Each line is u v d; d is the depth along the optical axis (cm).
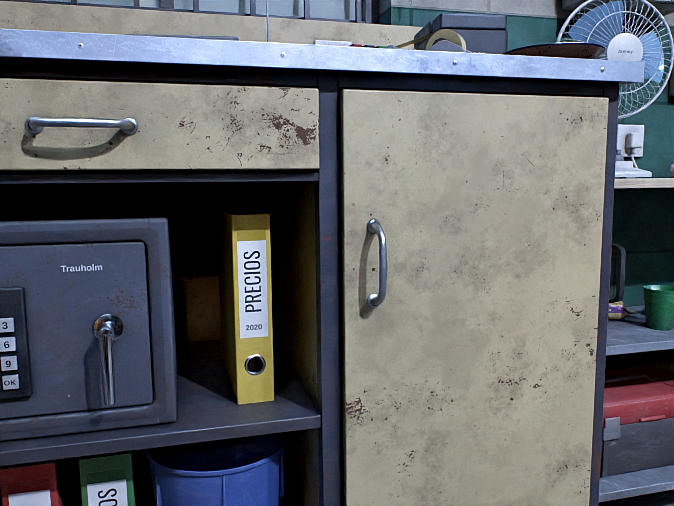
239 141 78.2
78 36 70.3
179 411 90.3
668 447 138.3
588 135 91.9
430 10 137.6
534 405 95.4
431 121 84.9
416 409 89.9
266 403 93.2
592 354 97.1
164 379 84.3
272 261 131.6
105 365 77.3
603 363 99.9
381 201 84.4
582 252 94.2
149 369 83.9
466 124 86.4
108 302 81.3
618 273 127.8
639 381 145.6
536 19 144.9
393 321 87.1
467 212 88.1
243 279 90.7
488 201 88.8
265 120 78.7
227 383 102.7
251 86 77.8
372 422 88.2
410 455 90.6
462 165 87.0
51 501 87.3
